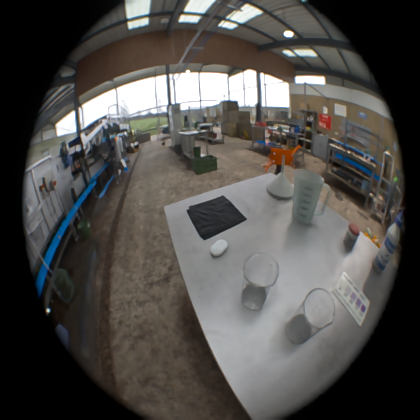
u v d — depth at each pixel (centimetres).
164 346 77.2
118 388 32.0
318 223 44.5
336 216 45.5
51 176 105.6
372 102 157.8
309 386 8.0
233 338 21.3
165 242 176.3
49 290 55.8
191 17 351.7
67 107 787.9
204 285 32.2
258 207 57.1
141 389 40.7
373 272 19.1
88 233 179.0
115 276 128.2
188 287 31.9
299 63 760.3
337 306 19.2
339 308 18.5
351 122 295.5
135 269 139.9
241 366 16.3
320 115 432.9
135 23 259.7
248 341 20.3
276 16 268.1
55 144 298.7
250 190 69.2
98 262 140.9
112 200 292.4
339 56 299.4
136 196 293.6
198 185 306.3
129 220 219.9
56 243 95.0
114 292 111.0
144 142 1196.2
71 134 455.3
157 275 135.6
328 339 14.3
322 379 7.6
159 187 318.5
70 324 55.9
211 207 58.9
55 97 277.0
